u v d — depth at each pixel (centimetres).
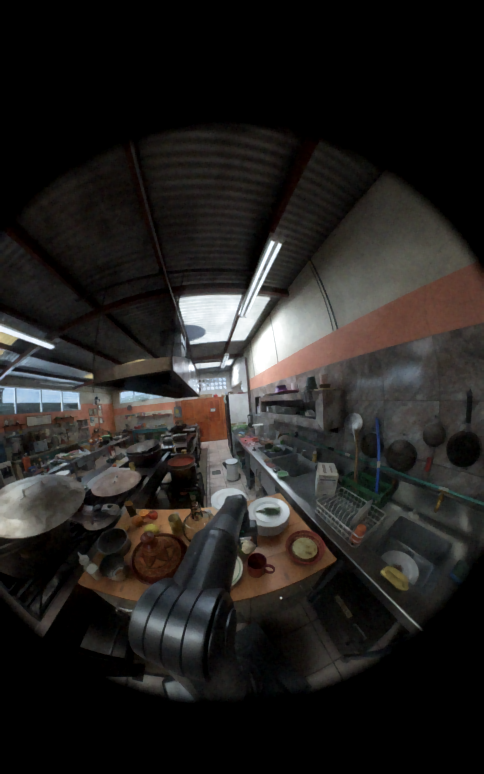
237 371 478.5
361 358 69.9
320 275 81.2
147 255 67.1
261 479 150.1
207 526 20.0
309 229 47.8
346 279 59.4
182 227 49.4
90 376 305.1
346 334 77.7
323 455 119.0
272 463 142.9
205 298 153.9
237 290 124.0
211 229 56.2
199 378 612.9
